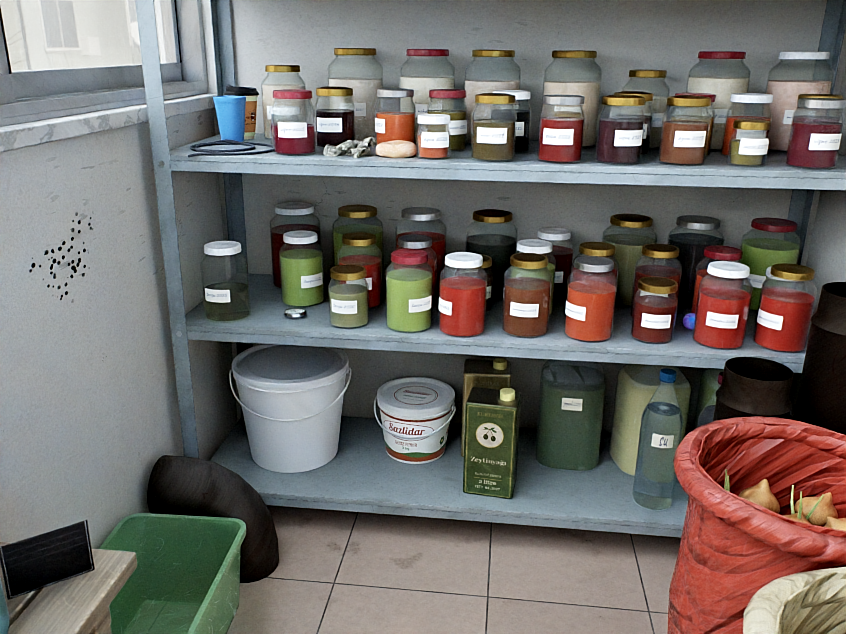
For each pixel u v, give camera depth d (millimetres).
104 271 1465
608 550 1789
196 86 1867
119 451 1558
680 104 1454
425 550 1781
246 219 2042
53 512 1338
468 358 2099
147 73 1515
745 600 1209
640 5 1761
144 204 1612
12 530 1228
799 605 995
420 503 1779
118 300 1523
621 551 1786
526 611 1595
